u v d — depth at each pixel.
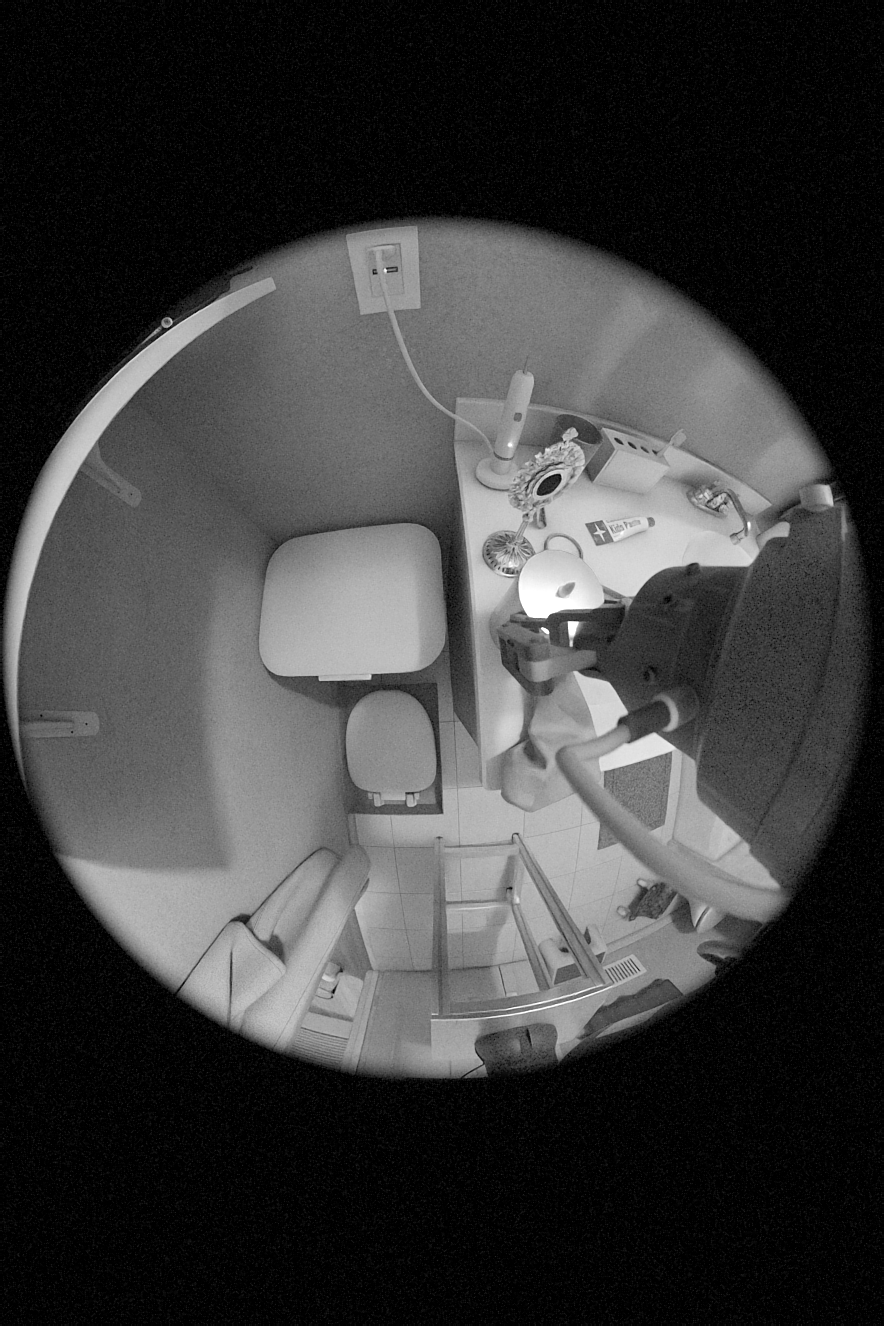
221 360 0.139
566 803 1.066
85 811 0.093
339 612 0.543
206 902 0.219
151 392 0.118
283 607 0.546
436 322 0.164
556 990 0.228
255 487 0.410
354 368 0.221
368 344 0.187
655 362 0.152
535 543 0.330
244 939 0.211
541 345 0.185
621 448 0.269
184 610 0.331
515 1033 0.153
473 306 0.140
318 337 0.161
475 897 0.988
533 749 0.281
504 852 0.909
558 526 0.335
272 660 0.531
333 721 1.016
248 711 0.504
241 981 0.122
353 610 0.544
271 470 0.379
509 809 1.067
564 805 1.065
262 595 0.581
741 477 0.282
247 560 0.510
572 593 0.189
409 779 0.991
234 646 0.474
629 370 0.184
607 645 0.097
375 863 1.022
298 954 0.244
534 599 0.188
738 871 0.456
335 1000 0.771
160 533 0.256
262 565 0.574
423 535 0.573
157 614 0.271
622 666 0.088
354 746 1.013
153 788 0.219
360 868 0.577
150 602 0.255
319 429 0.317
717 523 0.351
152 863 0.161
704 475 0.318
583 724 0.271
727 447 0.232
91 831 0.089
